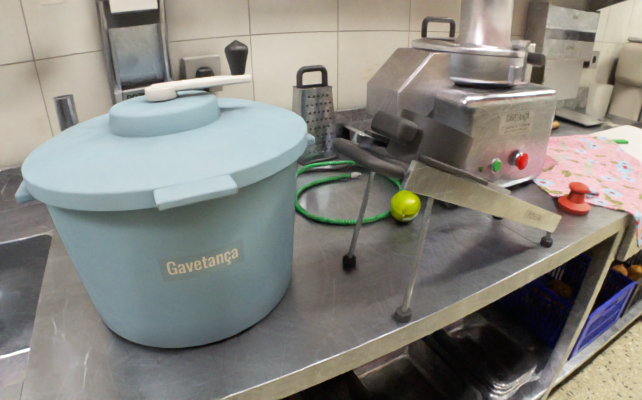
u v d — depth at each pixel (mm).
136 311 415
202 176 342
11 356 755
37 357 429
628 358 1409
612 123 1449
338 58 1053
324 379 459
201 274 401
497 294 576
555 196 801
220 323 449
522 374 974
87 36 753
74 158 365
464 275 580
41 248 713
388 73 733
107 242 363
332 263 616
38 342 451
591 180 893
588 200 794
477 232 691
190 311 421
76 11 722
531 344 1254
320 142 992
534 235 677
